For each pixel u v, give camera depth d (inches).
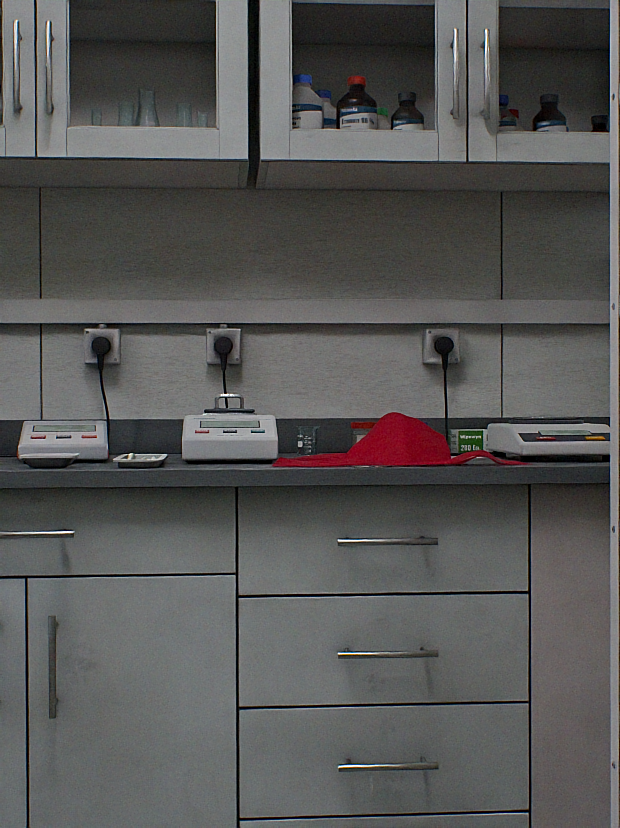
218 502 81.38
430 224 105.97
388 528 82.20
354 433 105.11
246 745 81.69
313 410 105.43
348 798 82.22
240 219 104.81
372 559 82.15
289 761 81.91
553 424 90.61
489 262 106.37
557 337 106.86
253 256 104.92
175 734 81.35
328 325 105.44
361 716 82.22
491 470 80.64
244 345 104.95
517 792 83.03
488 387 106.48
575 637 83.25
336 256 105.42
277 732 81.83
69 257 103.82
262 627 81.68
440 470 80.40
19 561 80.50
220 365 104.82
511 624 82.87
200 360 104.70
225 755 81.60
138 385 104.35
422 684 82.48
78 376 103.99
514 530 82.81
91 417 104.10
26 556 80.53
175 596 81.25
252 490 81.53
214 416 90.12
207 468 80.09
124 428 103.72
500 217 106.43
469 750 82.76
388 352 105.83
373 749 82.30
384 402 105.86
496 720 82.87
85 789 80.97
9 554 80.45
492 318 105.24
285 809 81.92
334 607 82.01
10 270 103.49
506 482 80.72
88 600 80.85
